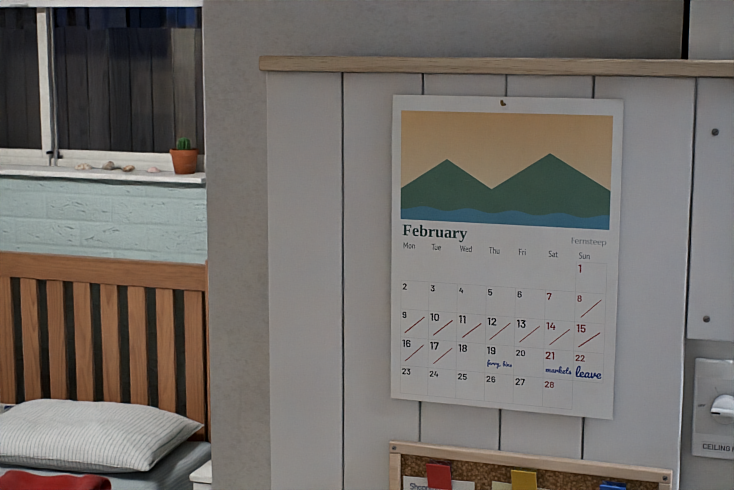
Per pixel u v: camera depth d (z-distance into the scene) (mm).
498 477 1576
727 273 1457
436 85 1532
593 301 1506
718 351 1502
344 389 1633
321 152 1593
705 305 1471
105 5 3999
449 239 1551
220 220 1738
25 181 4223
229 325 1759
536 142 1499
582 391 1527
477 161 1526
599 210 1488
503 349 1550
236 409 1776
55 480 3567
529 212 1515
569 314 1518
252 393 1764
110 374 4165
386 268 1589
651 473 1509
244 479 1789
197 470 3771
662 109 1452
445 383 1581
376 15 1623
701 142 1444
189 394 4082
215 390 1782
